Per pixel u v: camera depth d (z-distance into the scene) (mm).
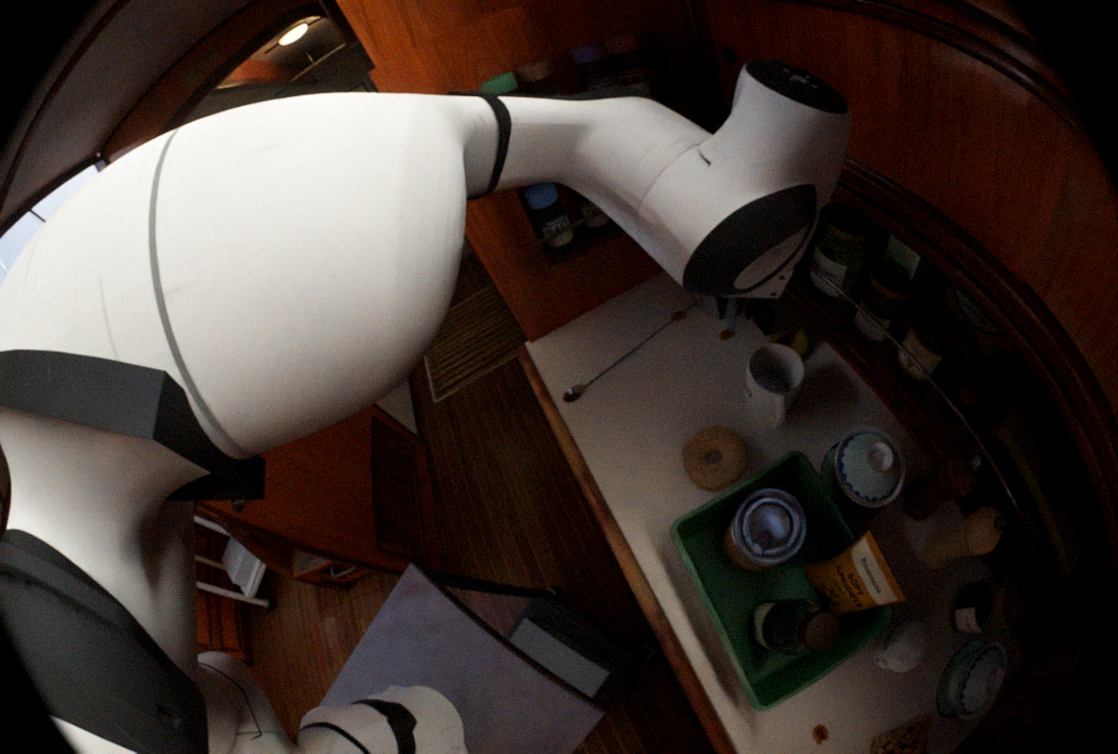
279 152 52
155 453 52
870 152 242
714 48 333
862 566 244
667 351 579
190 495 94
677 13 312
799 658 286
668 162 182
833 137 138
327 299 66
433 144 83
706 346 559
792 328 498
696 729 813
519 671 441
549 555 1338
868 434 333
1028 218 89
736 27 272
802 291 497
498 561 1385
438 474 1706
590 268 609
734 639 331
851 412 418
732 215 166
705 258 186
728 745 237
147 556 64
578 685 790
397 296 80
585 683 789
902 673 210
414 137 76
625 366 590
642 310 641
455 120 121
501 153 172
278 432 79
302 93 1629
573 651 850
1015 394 270
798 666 270
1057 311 89
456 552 1460
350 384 86
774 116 142
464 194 107
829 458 386
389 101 79
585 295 649
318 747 205
